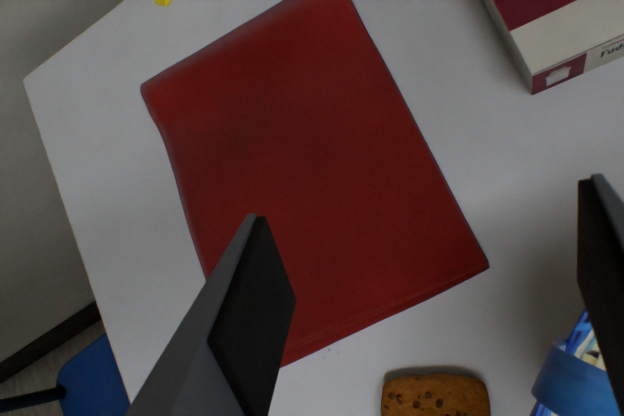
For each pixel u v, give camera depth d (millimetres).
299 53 503
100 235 545
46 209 925
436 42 469
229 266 96
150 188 537
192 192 510
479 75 449
